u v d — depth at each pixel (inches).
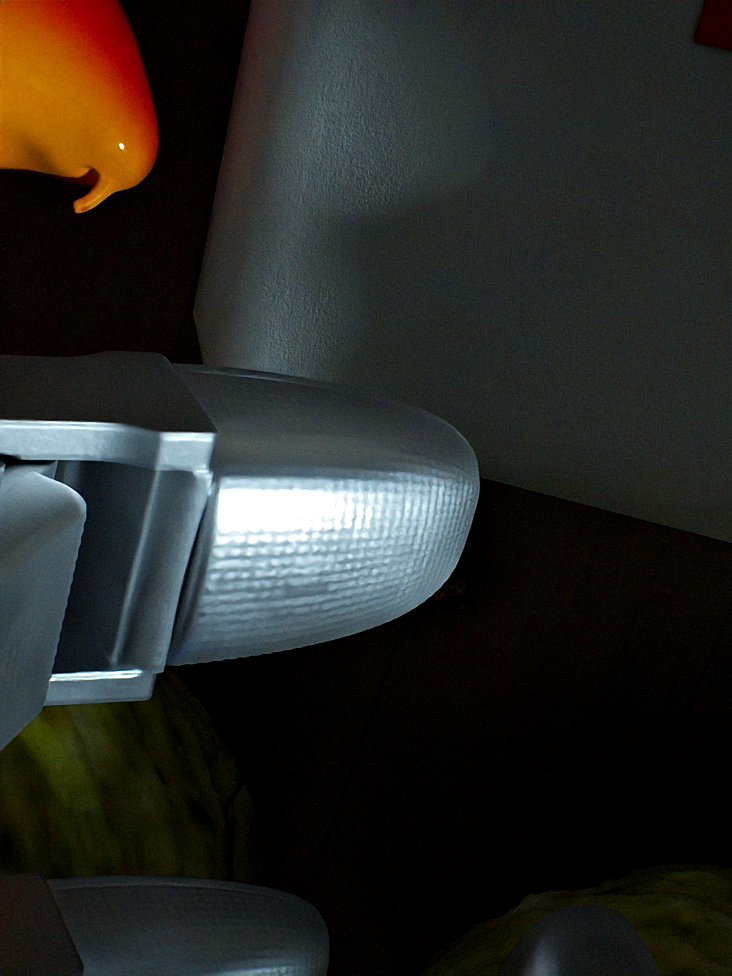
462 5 8.95
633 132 9.05
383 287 9.48
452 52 9.03
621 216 9.20
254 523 6.50
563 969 6.43
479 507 11.76
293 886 12.91
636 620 11.88
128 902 7.78
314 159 9.30
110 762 9.62
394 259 9.43
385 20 9.02
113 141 9.53
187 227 11.38
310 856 12.81
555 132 9.10
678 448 9.57
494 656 12.10
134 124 9.59
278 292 9.57
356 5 9.01
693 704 12.03
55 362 6.45
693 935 10.04
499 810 12.49
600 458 9.66
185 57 11.02
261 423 6.62
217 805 10.27
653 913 10.23
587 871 12.56
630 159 9.10
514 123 9.11
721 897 10.48
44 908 7.55
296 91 9.25
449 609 11.77
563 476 9.79
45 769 9.30
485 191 9.24
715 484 9.62
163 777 9.89
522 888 12.67
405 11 8.99
